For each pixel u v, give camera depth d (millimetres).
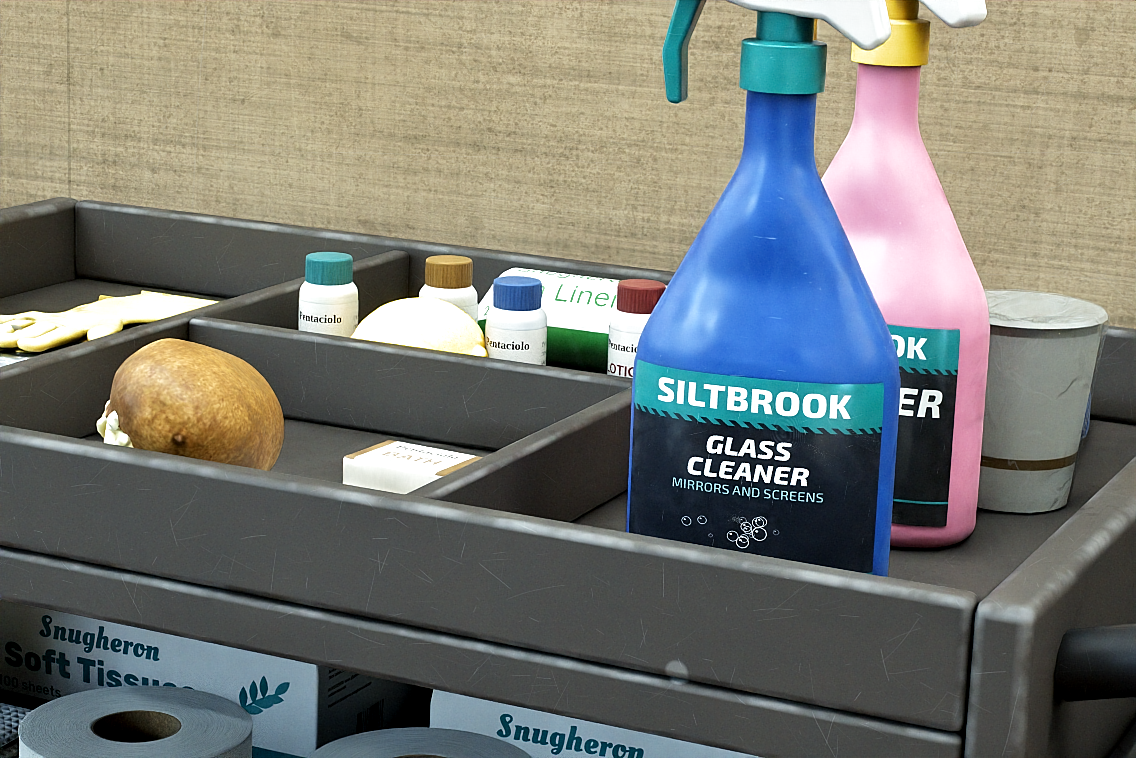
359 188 1570
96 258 1596
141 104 1629
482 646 952
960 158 1398
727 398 964
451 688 961
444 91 1531
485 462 1034
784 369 957
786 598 892
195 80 1607
